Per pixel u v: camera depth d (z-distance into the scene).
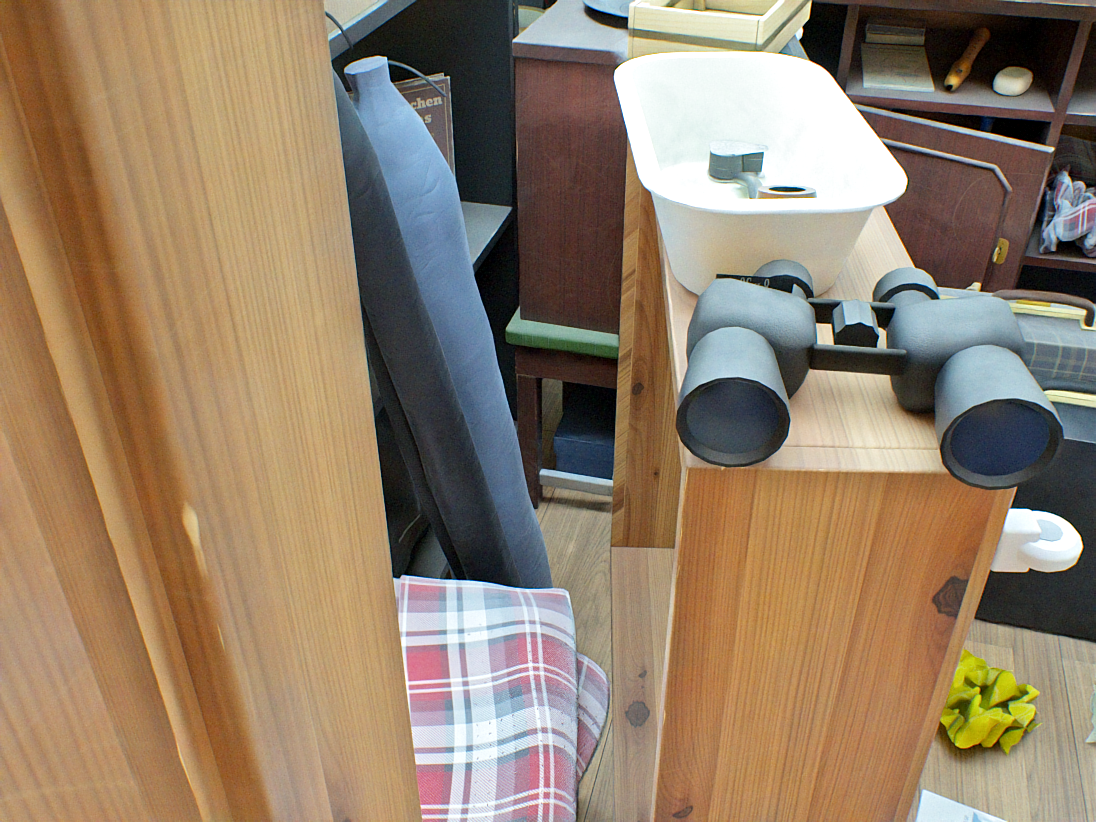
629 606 1.612
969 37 2.048
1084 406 1.449
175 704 0.192
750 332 0.508
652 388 1.539
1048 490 1.445
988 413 0.466
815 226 0.579
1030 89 1.803
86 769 0.157
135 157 0.143
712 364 0.481
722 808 0.654
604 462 1.812
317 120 0.192
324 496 0.220
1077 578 1.512
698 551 0.531
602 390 1.917
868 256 0.674
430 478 1.143
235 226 0.170
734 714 0.603
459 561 1.272
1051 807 1.351
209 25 0.155
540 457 1.776
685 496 0.511
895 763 0.623
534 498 1.806
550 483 1.790
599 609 1.632
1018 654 1.558
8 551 0.134
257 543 0.194
